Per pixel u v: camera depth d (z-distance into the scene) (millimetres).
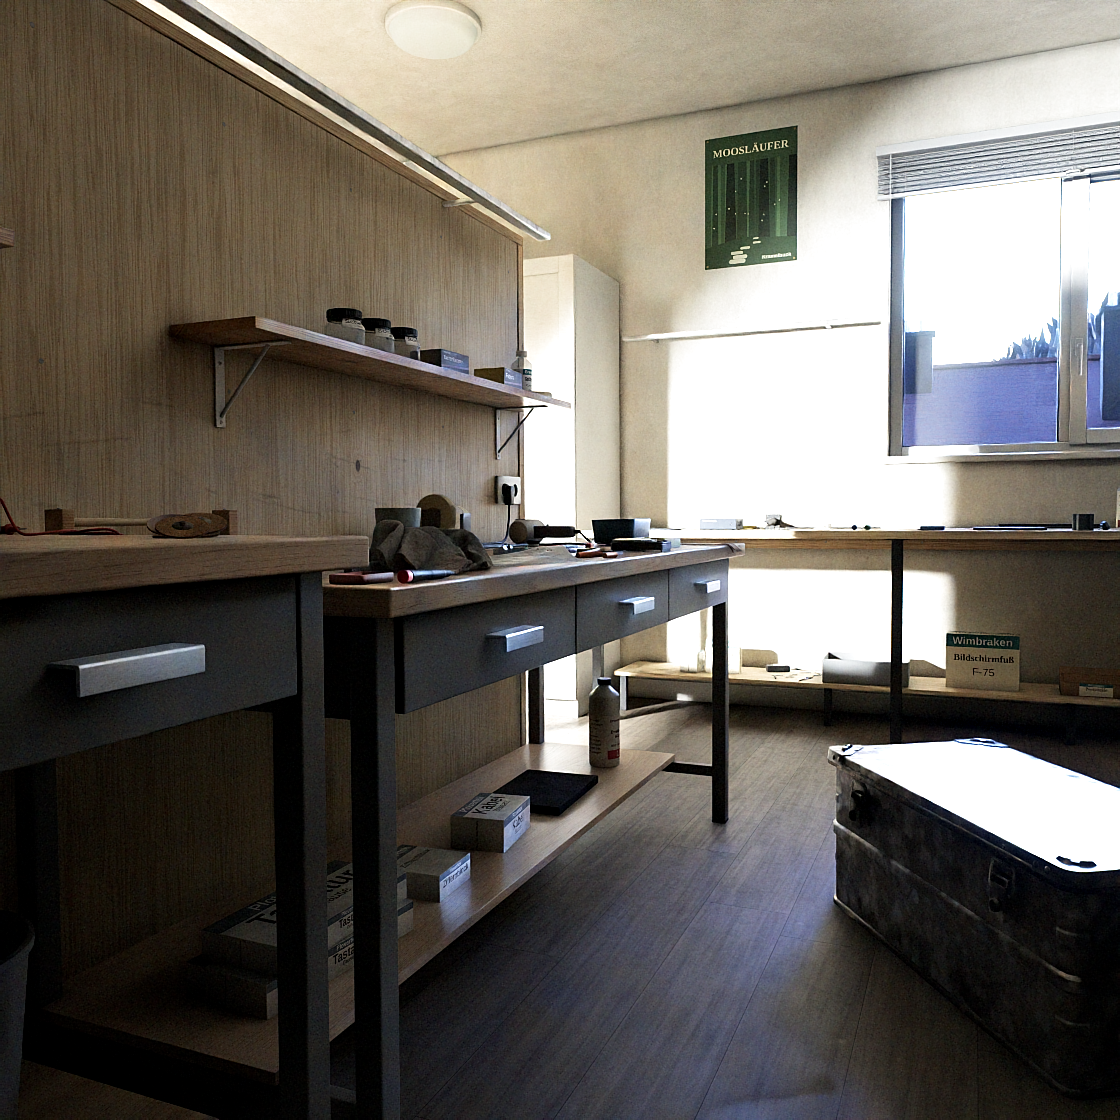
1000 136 3973
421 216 2487
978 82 4051
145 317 1666
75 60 1532
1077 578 3980
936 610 4197
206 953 1438
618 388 4698
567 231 4796
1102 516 3936
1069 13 3651
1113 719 3937
